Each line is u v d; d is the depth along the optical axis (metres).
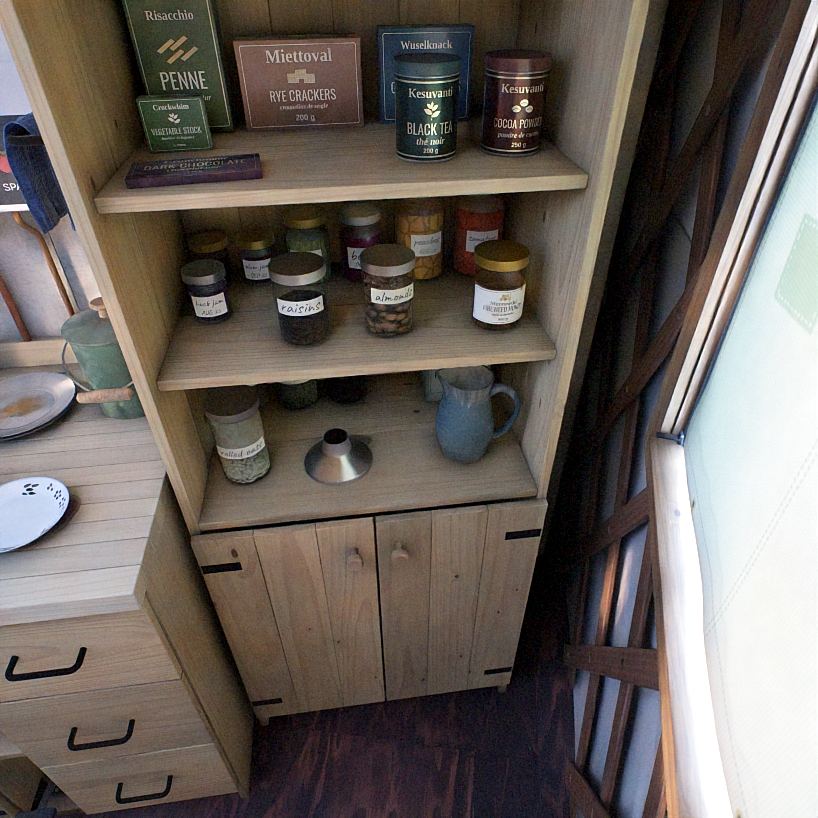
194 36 0.845
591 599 1.515
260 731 1.504
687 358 0.784
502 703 1.556
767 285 0.589
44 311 1.177
